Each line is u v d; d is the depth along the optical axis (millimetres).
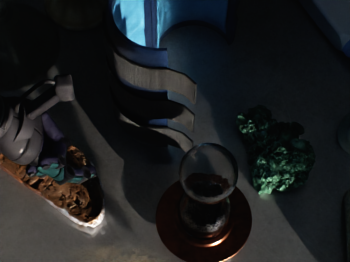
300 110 996
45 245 923
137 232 930
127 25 886
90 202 932
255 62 1024
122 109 931
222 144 977
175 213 922
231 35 1017
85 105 997
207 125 987
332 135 983
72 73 1015
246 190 952
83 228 932
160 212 924
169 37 1038
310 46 1034
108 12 814
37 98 693
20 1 1058
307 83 1012
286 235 930
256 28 1045
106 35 827
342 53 1030
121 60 822
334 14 1012
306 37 1040
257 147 964
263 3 1060
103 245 923
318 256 920
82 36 1037
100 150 972
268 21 1049
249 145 973
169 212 924
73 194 934
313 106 999
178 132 918
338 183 957
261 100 1002
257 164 947
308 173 948
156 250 921
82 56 1025
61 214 938
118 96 899
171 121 989
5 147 692
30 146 698
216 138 980
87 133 981
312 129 986
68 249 921
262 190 942
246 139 970
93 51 1028
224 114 993
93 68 1018
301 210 943
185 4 998
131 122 927
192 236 912
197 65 1021
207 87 1009
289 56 1028
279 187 937
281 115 993
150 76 823
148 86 841
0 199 945
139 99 870
